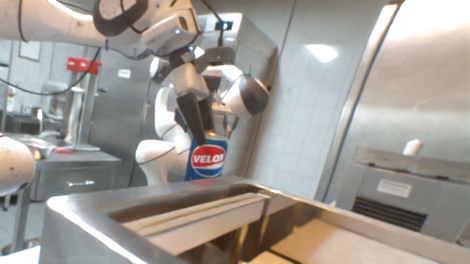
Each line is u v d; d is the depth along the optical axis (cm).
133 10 53.1
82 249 20.3
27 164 59.1
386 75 176.7
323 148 264.2
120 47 62.0
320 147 265.6
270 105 292.0
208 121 57.8
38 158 145.3
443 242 35.4
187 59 53.4
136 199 27.8
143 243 19.4
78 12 355.1
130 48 62.2
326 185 194.9
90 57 383.5
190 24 51.5
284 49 283.6
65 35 68.7
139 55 66.4
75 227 20.7
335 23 258.5
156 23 53.4
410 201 92.2
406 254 35.6
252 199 41.1
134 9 53.0
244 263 46.8
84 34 69.2
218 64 52.6
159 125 113.4
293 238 42.5
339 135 189.9
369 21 245.7
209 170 52.6
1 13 61.9
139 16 53.9
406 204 92.7
